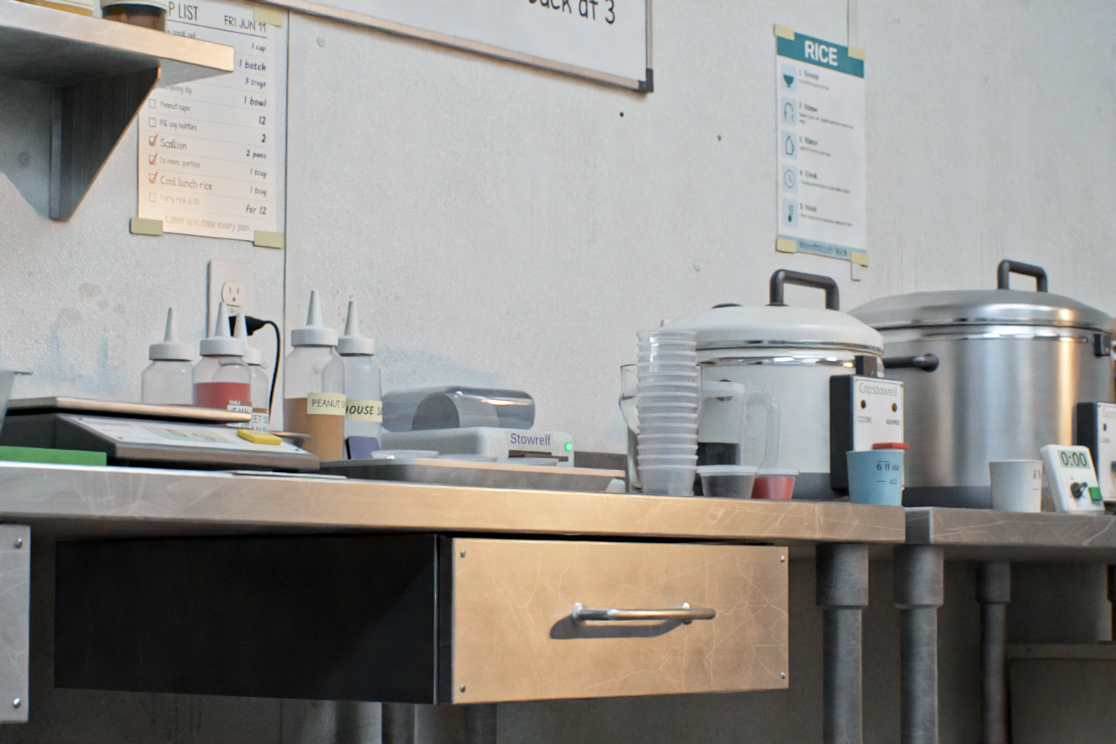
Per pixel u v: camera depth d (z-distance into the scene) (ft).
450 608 7.268
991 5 14.566
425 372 10.840
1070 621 14.855
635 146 12.007
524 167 11.397
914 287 13.768
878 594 13.341
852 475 9.637
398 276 10.748
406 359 10.757
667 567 8.010
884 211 13.587
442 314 10.940
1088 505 10.713
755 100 12.756
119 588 8.211
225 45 9.172
